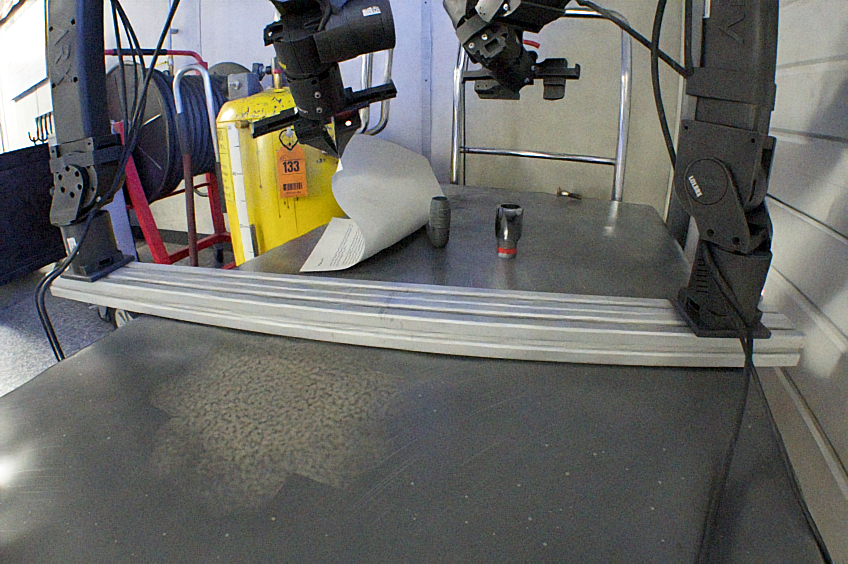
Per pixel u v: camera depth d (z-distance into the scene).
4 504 0.129
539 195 0.835
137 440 0.199
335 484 0.187
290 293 0.327
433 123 1.463
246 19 1.531
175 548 0.141
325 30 0.313
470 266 0.463
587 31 1.163
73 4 0.251
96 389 0.237
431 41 1.345
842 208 0.305
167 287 0.335
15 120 2.624
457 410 0.242
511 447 0.211
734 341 0.252
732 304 0.234
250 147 0.744
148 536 0.143
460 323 0.285
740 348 0.259
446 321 0.287
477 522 0.167
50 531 0.127
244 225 0.820
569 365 0.282
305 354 0.296
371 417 0.235
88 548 0.127
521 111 1.343
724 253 0.240
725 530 0.141
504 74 0.459
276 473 0.191
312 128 0.418
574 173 1.362
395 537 0.159
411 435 0.222
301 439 0.216
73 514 0.141
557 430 0.221
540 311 0.297
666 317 0.282
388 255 0.502
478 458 0.205
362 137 0.540
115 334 0.312
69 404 0.217
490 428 0.226
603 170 1.323
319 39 0.316
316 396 0.252
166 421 0.219
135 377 0.256
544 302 0.310
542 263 0.470
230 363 0.283
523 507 0.173
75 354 0.276
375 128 0.966
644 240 0.558
